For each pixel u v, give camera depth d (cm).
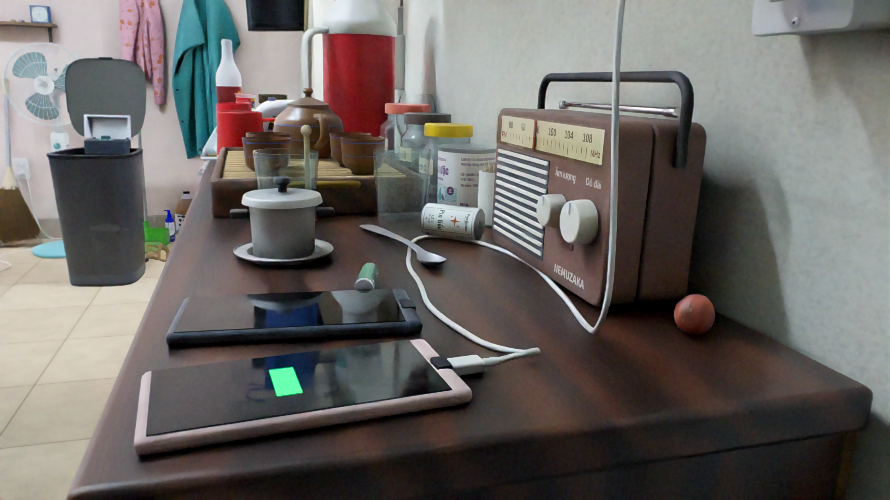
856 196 39.5
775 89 45.2
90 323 267.4
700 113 52.8
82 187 300.1
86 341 249.3
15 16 372.4
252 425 29.8
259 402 31.5
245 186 77.2
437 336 43.0
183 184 418.6
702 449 34.5
